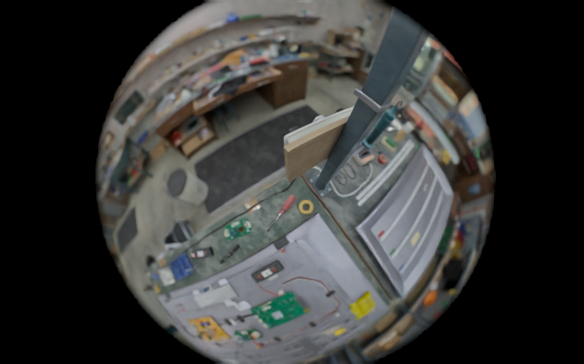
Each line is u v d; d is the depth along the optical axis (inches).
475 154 26.46
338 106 75.26
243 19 26.65
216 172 55.42
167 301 9.03
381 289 14.96
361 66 76.90
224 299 12.46
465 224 32.86
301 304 12.99
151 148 54.06
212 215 48.10
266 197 21.24
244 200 51.28
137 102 25.19
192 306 10.75
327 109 73.21
